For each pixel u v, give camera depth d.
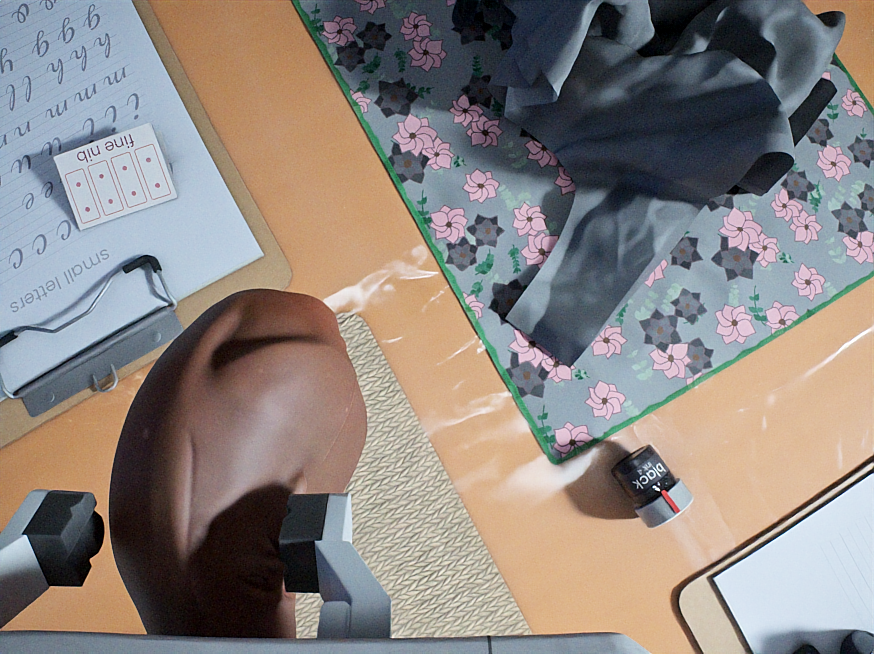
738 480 0.354
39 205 0.371
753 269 0.371
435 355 0.364
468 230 0.374
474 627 0.340
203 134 0.380
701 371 0.362
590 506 0.352
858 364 0.364
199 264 0.366
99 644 0.103
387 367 0.361
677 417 0.359
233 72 0.390
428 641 0.109
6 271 0.365
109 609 0.343
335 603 0.123
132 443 0.154
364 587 0.127
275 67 0.391
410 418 0.356
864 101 0.388
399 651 0.106
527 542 0.349
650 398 0.360
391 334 0.366
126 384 0.361
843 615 0.337
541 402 0.359
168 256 0.367
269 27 0.395
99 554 0.347
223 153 0.379
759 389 0.362
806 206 0.377
